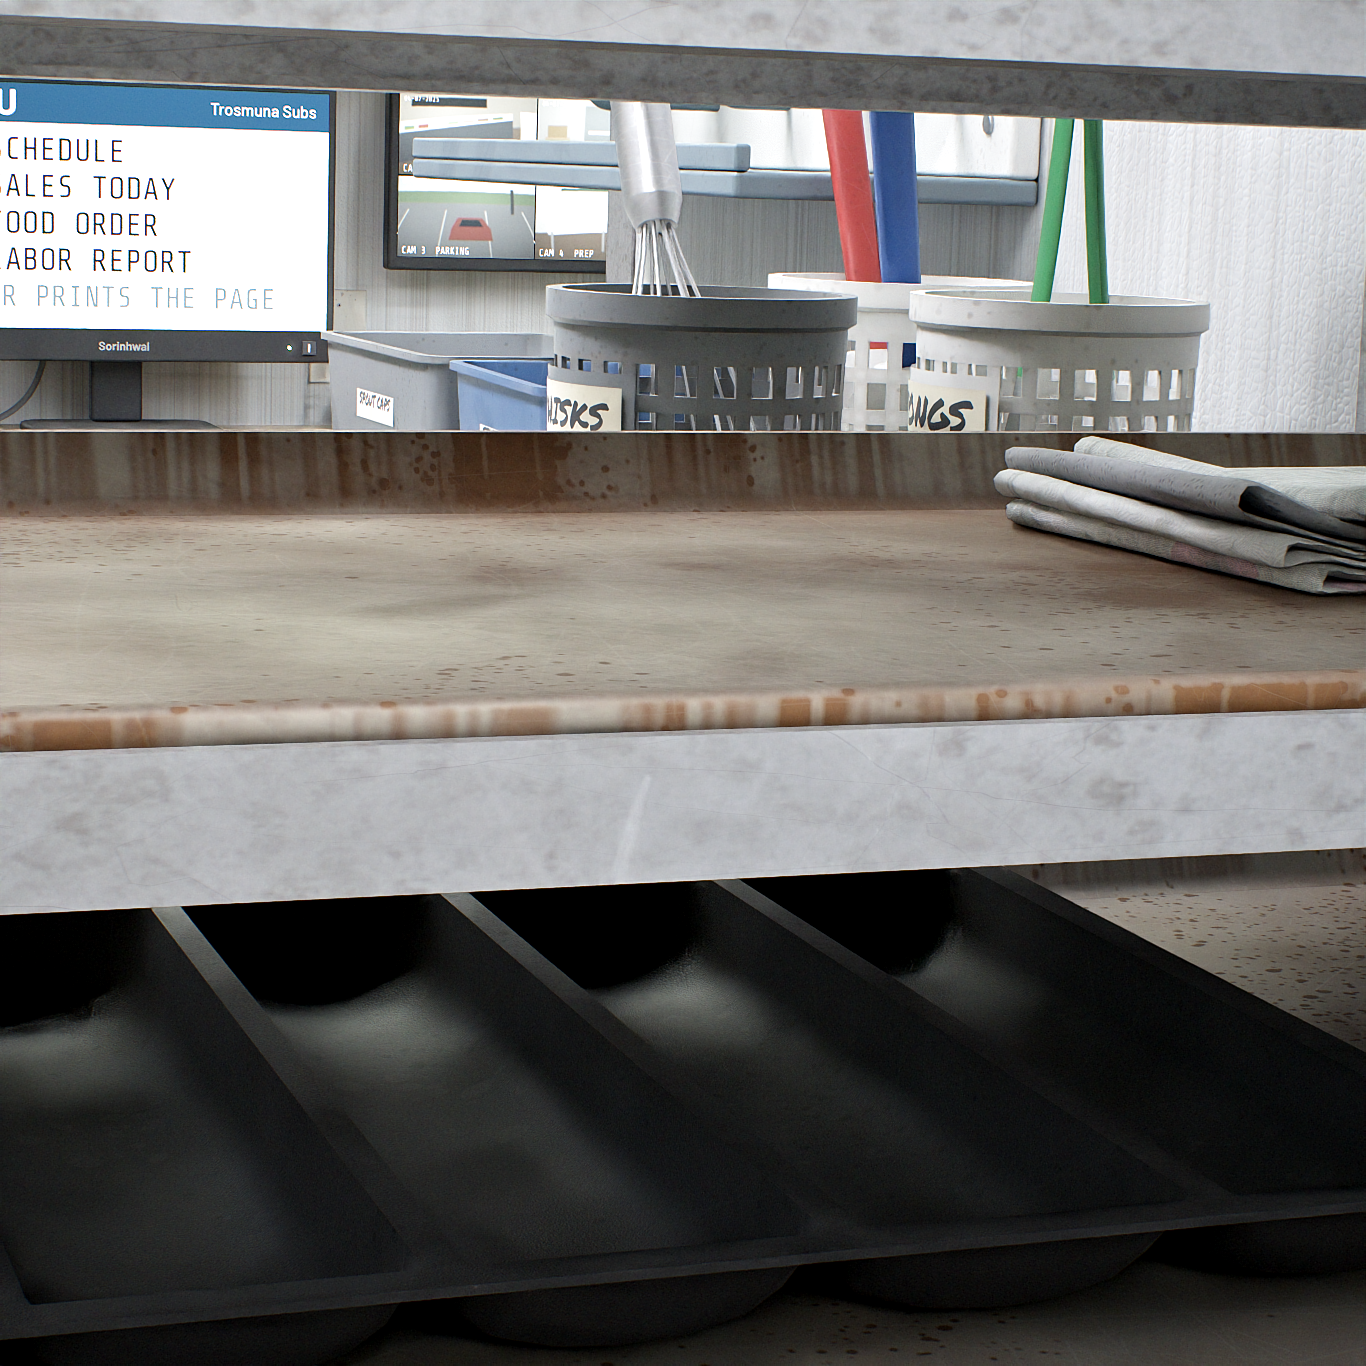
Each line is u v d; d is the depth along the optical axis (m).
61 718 0.458
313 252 3.646
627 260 1.982
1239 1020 0.772
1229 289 1.275
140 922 0.845
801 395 1.117
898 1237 0.601
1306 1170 0.724
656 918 0.897
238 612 0.716
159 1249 0.661
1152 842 0.514
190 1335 0.568
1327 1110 0.730
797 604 0.759
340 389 1.873
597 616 0.728
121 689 0.611
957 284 1.380
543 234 3.833
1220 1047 0.778
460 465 0.934
